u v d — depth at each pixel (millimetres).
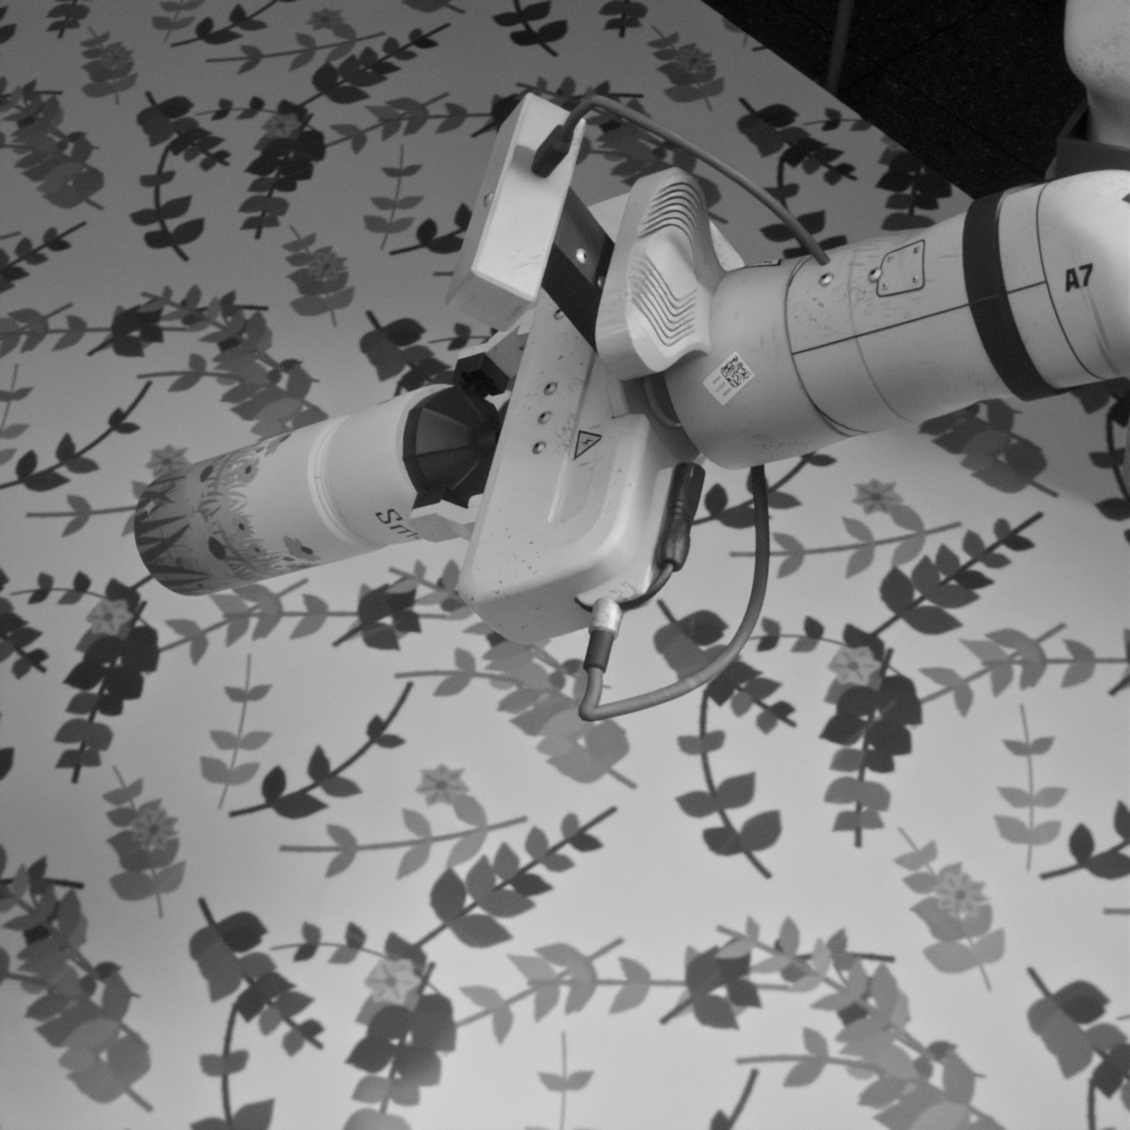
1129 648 1185
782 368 788
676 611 1233
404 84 1540
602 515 805
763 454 818
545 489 834
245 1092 1079
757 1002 1081
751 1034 1070
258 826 1175
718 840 1140
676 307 791
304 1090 1076
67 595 1287
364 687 1224
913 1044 1057
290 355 1388
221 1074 1086
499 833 1157
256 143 1519
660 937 1109
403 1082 1074
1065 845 1115
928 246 752
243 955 1127
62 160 1533
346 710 1216
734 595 1236
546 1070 1070
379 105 1529
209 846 1170
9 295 1452
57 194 1510
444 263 1424
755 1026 1073
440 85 1535
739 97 1494
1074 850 1113
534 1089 1064
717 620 1227
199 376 1385
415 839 1160
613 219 908
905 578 1230
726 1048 1067
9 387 1399
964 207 1406
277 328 1404
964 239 736
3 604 1289
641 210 800
